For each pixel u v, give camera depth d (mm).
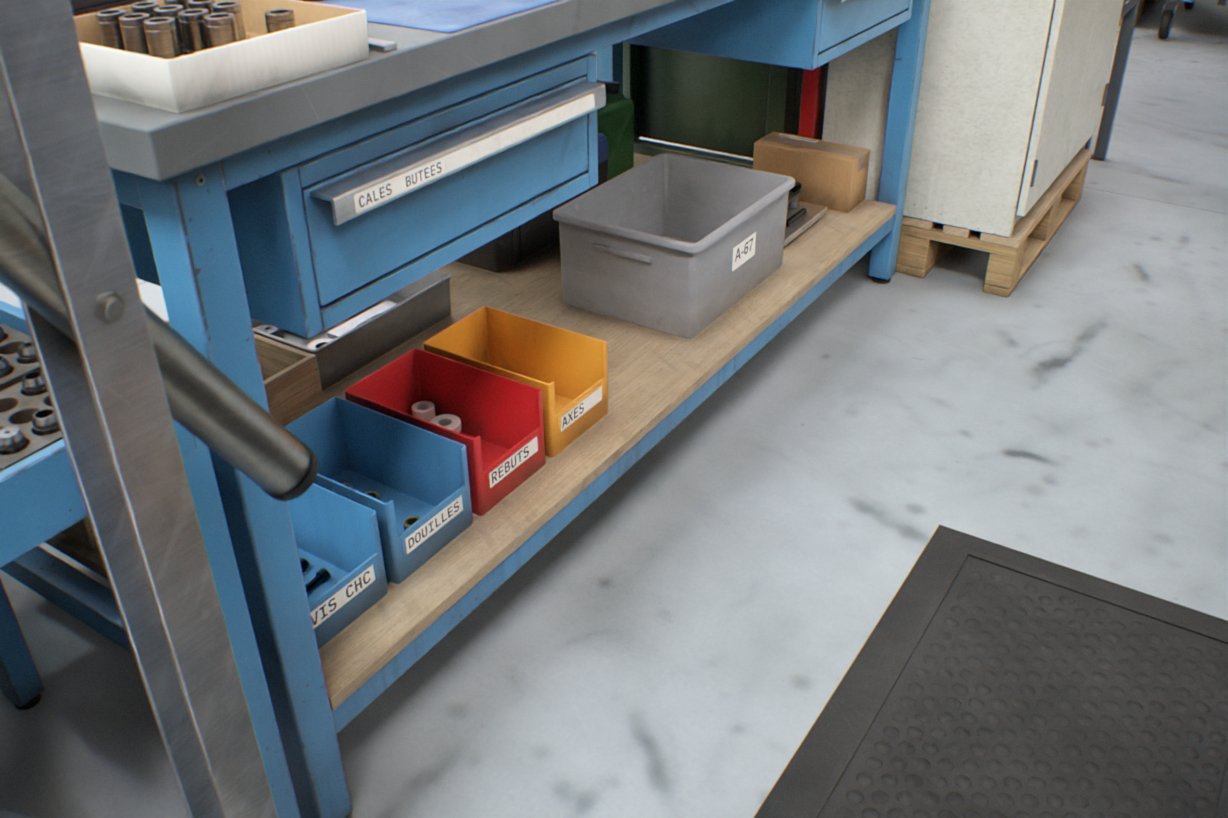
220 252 888
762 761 1357
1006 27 2213
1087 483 1857
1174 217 2902
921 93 2373
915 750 1353
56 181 506
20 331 974
